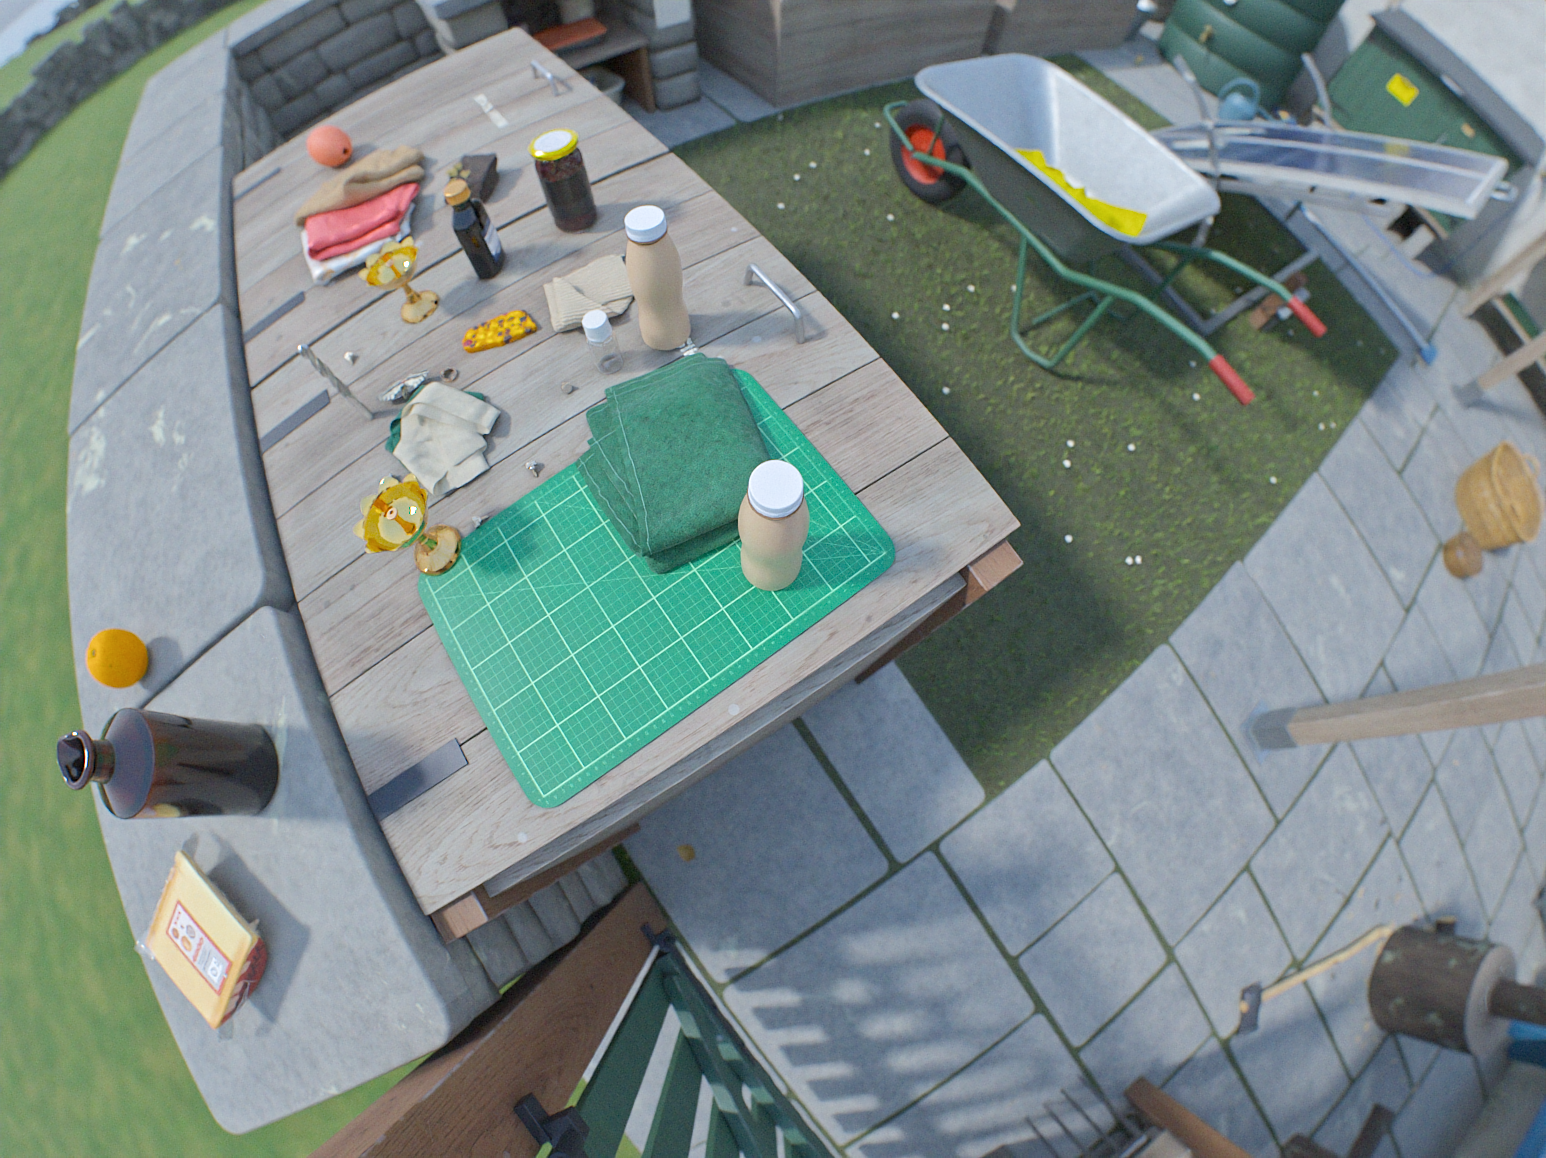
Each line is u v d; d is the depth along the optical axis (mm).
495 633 559
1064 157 1443
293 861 463
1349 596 1447
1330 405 1672
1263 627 1416
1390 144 1216
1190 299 1777
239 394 646
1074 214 1153
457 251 722
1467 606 1441
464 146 799
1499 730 1296
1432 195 775
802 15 1651
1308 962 1131
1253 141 1469
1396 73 1480
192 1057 385
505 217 735
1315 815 1255
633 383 635
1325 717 1068
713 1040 869
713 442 581
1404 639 1404
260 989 420
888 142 1969
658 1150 533
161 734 351
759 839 1274
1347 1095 982
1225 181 1301
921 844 1270
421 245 724
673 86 1926
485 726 536
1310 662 1385
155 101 1017
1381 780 1273
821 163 1913
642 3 1562
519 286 691
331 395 648
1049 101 1377
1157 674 1380
